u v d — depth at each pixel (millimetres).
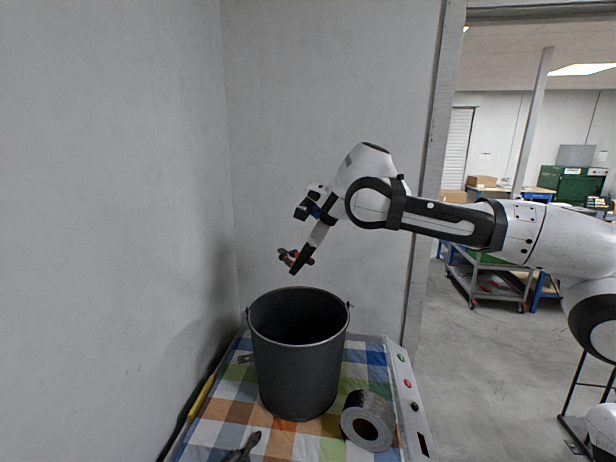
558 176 5331
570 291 444
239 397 830
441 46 873
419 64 908
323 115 993
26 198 395
